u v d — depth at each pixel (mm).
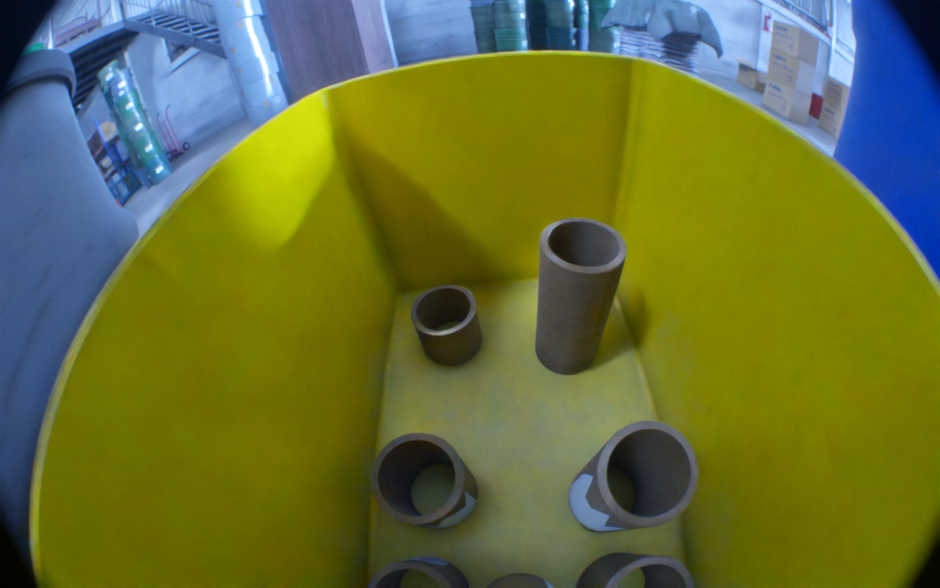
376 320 461
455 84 312
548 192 428
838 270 100
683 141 246
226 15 1517
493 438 391
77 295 89
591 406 401
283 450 213
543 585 217
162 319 120
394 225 465
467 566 288
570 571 269
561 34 2912
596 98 320
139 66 2461
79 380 60
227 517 133
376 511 339
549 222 468
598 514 224
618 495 319
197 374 143
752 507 162
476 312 435
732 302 217
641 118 316
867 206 68
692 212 261
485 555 295
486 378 450
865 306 80
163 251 121
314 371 282
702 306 265
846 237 90
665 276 338
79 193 92
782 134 121
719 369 239
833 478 87
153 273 114
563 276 301
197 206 147
